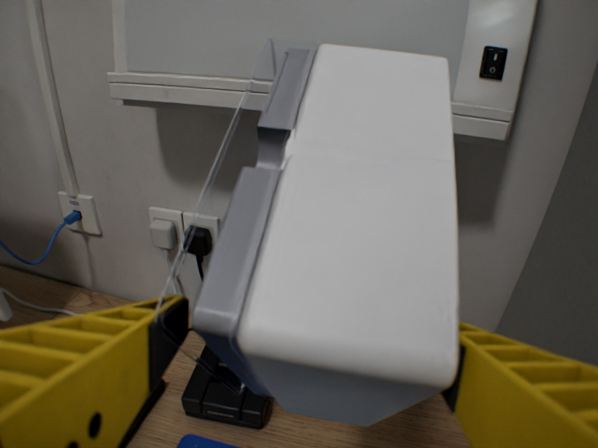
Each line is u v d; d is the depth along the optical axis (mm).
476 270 508
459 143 433
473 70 332
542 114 396
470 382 70
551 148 411
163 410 497
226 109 395
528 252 479
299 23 348
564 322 352
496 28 315
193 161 520
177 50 381
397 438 480
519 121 406
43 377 52
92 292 689
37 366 52
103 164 557
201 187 538
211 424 485
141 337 70
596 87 347
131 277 664
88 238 642
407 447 468
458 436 481
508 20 310
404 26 331
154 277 650
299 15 345
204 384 493
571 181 382
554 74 374
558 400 52
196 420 488
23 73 510
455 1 314
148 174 547
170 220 568
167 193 556
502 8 307
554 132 402
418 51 336
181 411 498
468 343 74
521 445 51
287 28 352
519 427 52
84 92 504
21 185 619
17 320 609
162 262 628
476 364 69
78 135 541
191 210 562
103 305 662
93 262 669
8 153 591
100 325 71
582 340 314
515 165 430
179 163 527
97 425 52
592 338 300
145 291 674
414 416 509
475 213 469
